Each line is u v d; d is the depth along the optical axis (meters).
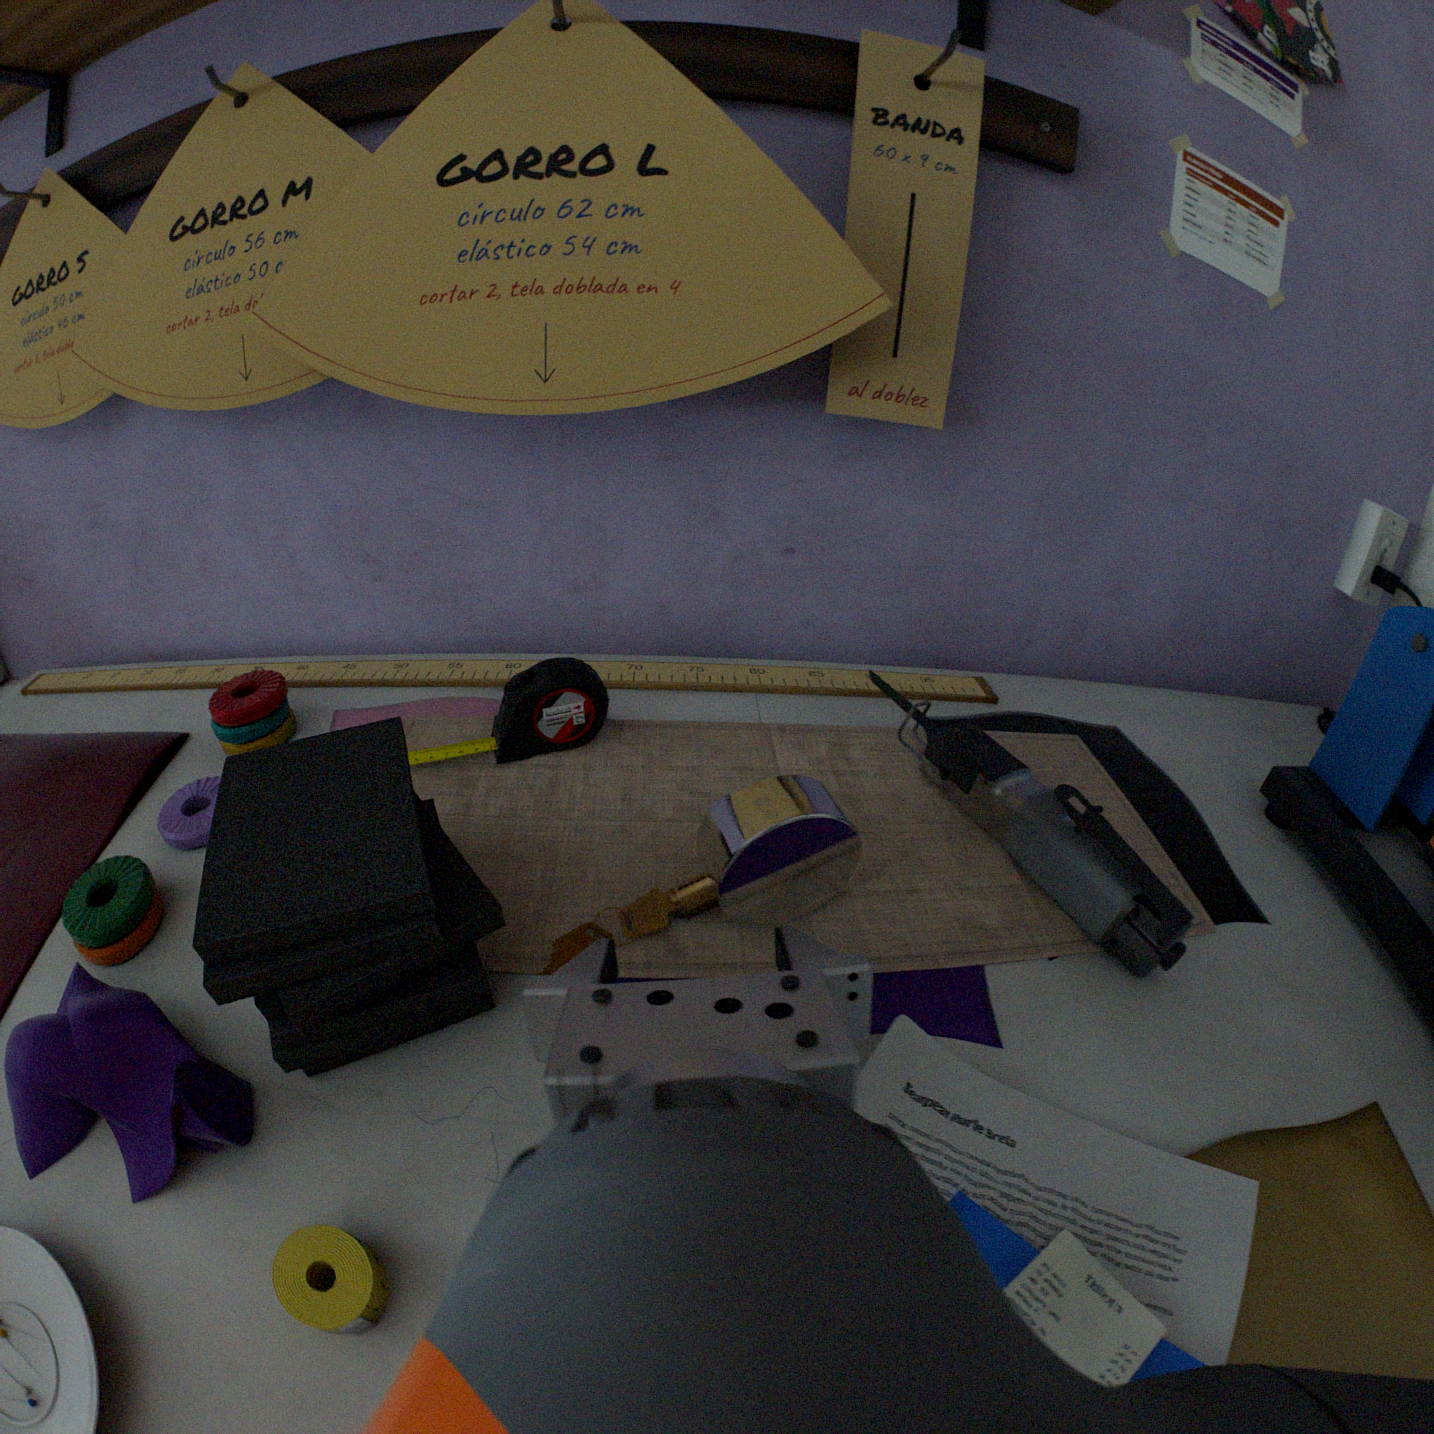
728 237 0.309
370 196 0.268
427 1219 0.185
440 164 0.263
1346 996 0.262
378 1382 0.130
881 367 0.391
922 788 0.413
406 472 0.449
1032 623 0.557
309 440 0.422
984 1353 0.050
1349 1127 0.192
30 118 0.157
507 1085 0.236
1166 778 0.444
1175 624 0.557
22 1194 0.131
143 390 0.325
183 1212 0.158
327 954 0.195
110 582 0.463
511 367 0.352
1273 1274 0.145
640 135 0.265
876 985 0.289
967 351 0.410
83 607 0.473
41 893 0.261
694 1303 0.057
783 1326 0.053
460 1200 0.193
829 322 0.344
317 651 0.537
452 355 0.342
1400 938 0.261
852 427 0.450
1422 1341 0.083
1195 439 0.440
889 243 0.336
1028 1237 0.185
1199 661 0.585
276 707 0.395
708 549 0.508
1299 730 0.544
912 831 0.378
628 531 0.495
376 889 0.205
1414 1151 0.167
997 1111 0.233
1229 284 0.346
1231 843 0.382
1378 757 0.330
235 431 0.405
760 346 0.353
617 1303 0.058
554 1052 0.158
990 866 0.356
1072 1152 0.213
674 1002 0.181
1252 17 0.160
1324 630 0.559
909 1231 0.075
